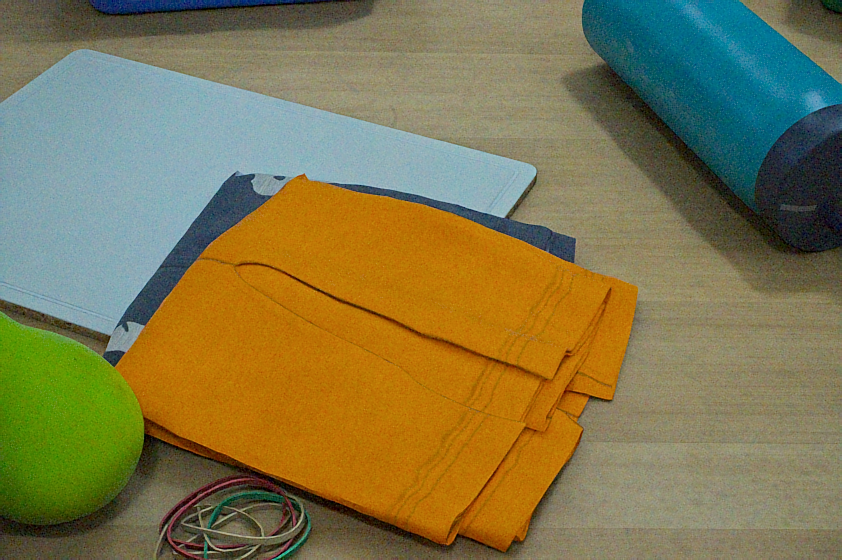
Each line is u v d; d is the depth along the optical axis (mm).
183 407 582
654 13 779
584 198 748
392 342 609
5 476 514
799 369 642
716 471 590
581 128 804
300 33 886
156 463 587
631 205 744
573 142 792
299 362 602
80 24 889
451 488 555
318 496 574
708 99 728
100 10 897
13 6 907
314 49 870
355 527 561
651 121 811
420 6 919
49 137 772
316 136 779
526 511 553
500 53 871
